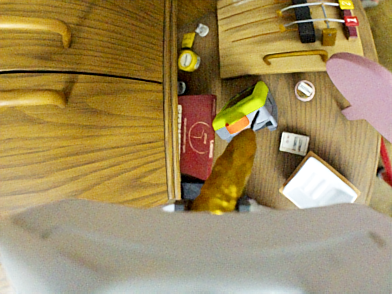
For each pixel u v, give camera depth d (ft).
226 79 1.164
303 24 0.584
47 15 0.301
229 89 1.162
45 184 0.395
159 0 0.637
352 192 0.565
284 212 0.241
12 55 0.256
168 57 0.740
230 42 1.015
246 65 0.975
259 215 0.243
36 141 0.368
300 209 0.244
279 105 0.936
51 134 0.406
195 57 1.239
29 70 0.319
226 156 0.388
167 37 0.718
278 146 0.980
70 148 0.461
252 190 1.144
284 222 0.207
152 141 0.730
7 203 0.286
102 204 0.291
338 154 0.718
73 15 0.372
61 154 0.437
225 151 0.402
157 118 0.739
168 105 0.778
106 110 0.550
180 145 1.292
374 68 0.168
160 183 0.787
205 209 0.355
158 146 0.759
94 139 0.526
